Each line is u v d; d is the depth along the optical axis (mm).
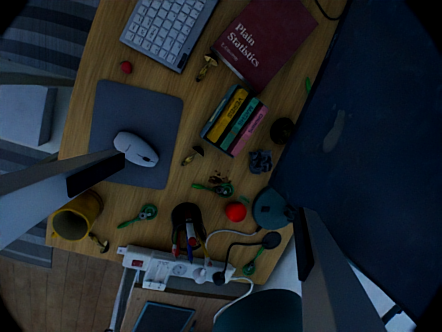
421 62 197
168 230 602
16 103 813
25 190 57
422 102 191
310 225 75
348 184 254
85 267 1402
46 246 1292
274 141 575
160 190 560
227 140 472
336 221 254
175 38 443
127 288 1148
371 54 268
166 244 615
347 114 285
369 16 284
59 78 750
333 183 276
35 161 1126
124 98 471
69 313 1499
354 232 227
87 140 485
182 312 705
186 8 427
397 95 220
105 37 428
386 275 181
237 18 444
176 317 708
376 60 258
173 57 454
